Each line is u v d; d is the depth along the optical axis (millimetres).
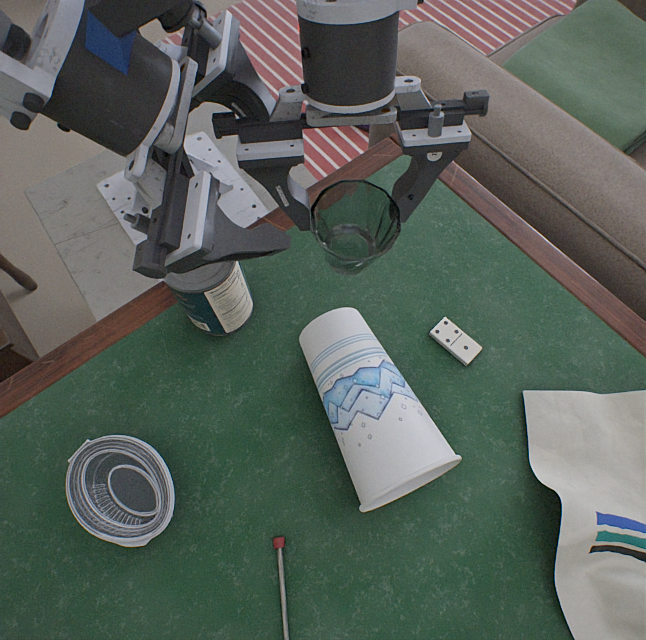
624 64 871
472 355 444
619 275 619
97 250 773
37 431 425
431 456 333
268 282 487
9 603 369
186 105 229
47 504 399
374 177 545
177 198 230
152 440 421
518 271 491
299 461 412
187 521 393
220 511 396
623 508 382
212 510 396
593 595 366
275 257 500
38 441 421
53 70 188
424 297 479
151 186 227
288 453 415
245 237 257
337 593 370
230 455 415
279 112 286
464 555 381
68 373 448
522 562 378
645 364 448
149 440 421
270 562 379
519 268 493
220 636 359
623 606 349
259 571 377
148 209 785
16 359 769
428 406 432
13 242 1344
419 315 471
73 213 805
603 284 647
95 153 1483
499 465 410
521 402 433
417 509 395
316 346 396
